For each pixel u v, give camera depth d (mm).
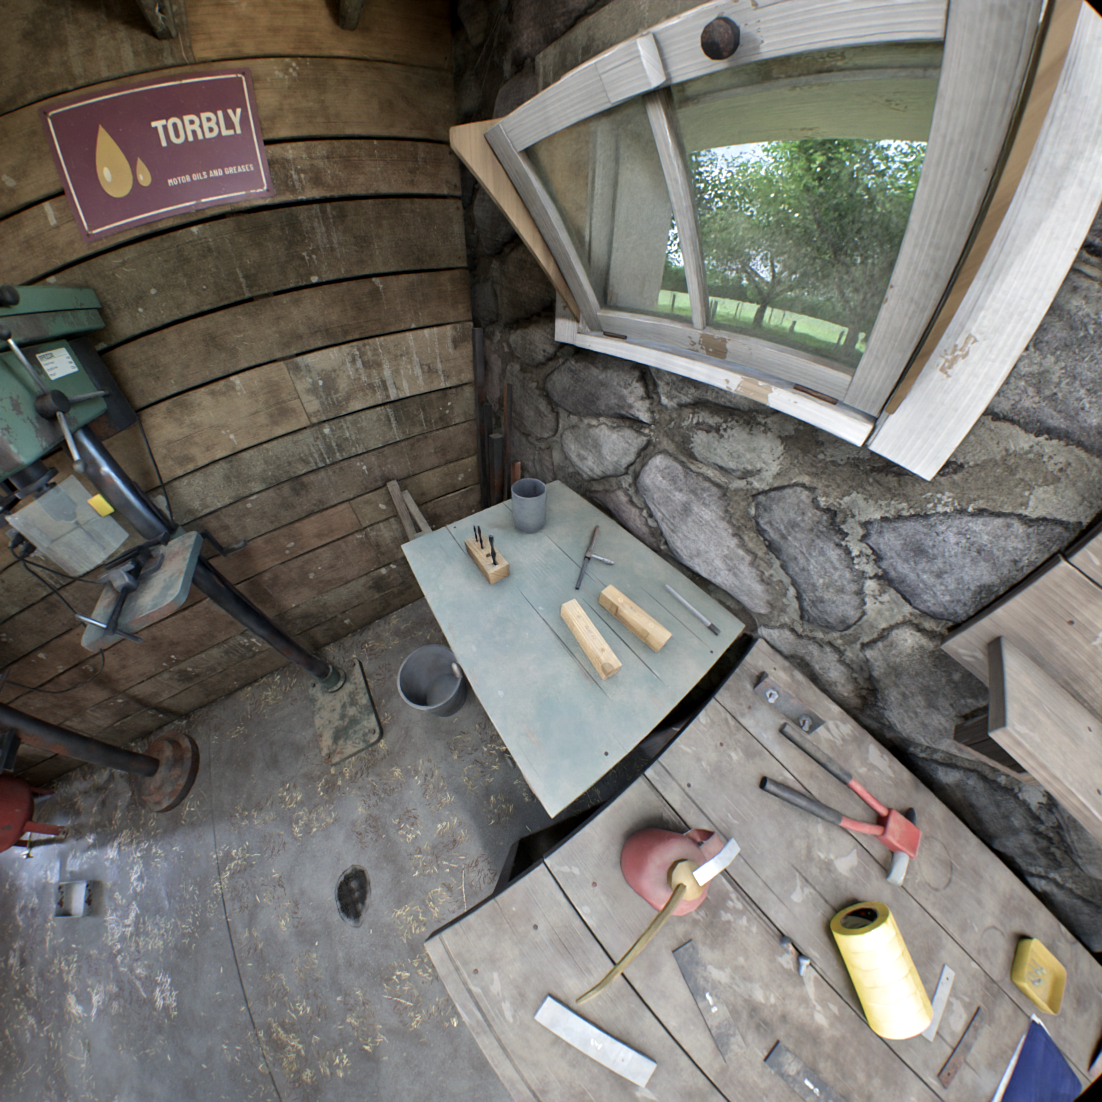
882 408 269
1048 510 137
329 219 545
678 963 203
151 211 313
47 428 240
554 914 257
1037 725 109
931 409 197
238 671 1162
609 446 690
